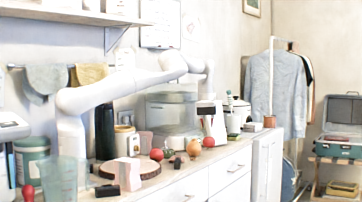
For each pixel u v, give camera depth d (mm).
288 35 3686
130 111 1876
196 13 2429
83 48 1594
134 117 1869
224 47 2812
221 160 1730
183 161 1551
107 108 1519
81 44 1583
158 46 2033
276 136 2334
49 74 1365
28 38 1344
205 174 1597
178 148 1759
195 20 2419
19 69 1317
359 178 3375
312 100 3097
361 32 3289
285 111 2872
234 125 2182
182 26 2286
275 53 2894
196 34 2435
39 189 1186
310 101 2991
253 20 3327
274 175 2346
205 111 1743
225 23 2815
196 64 1549
